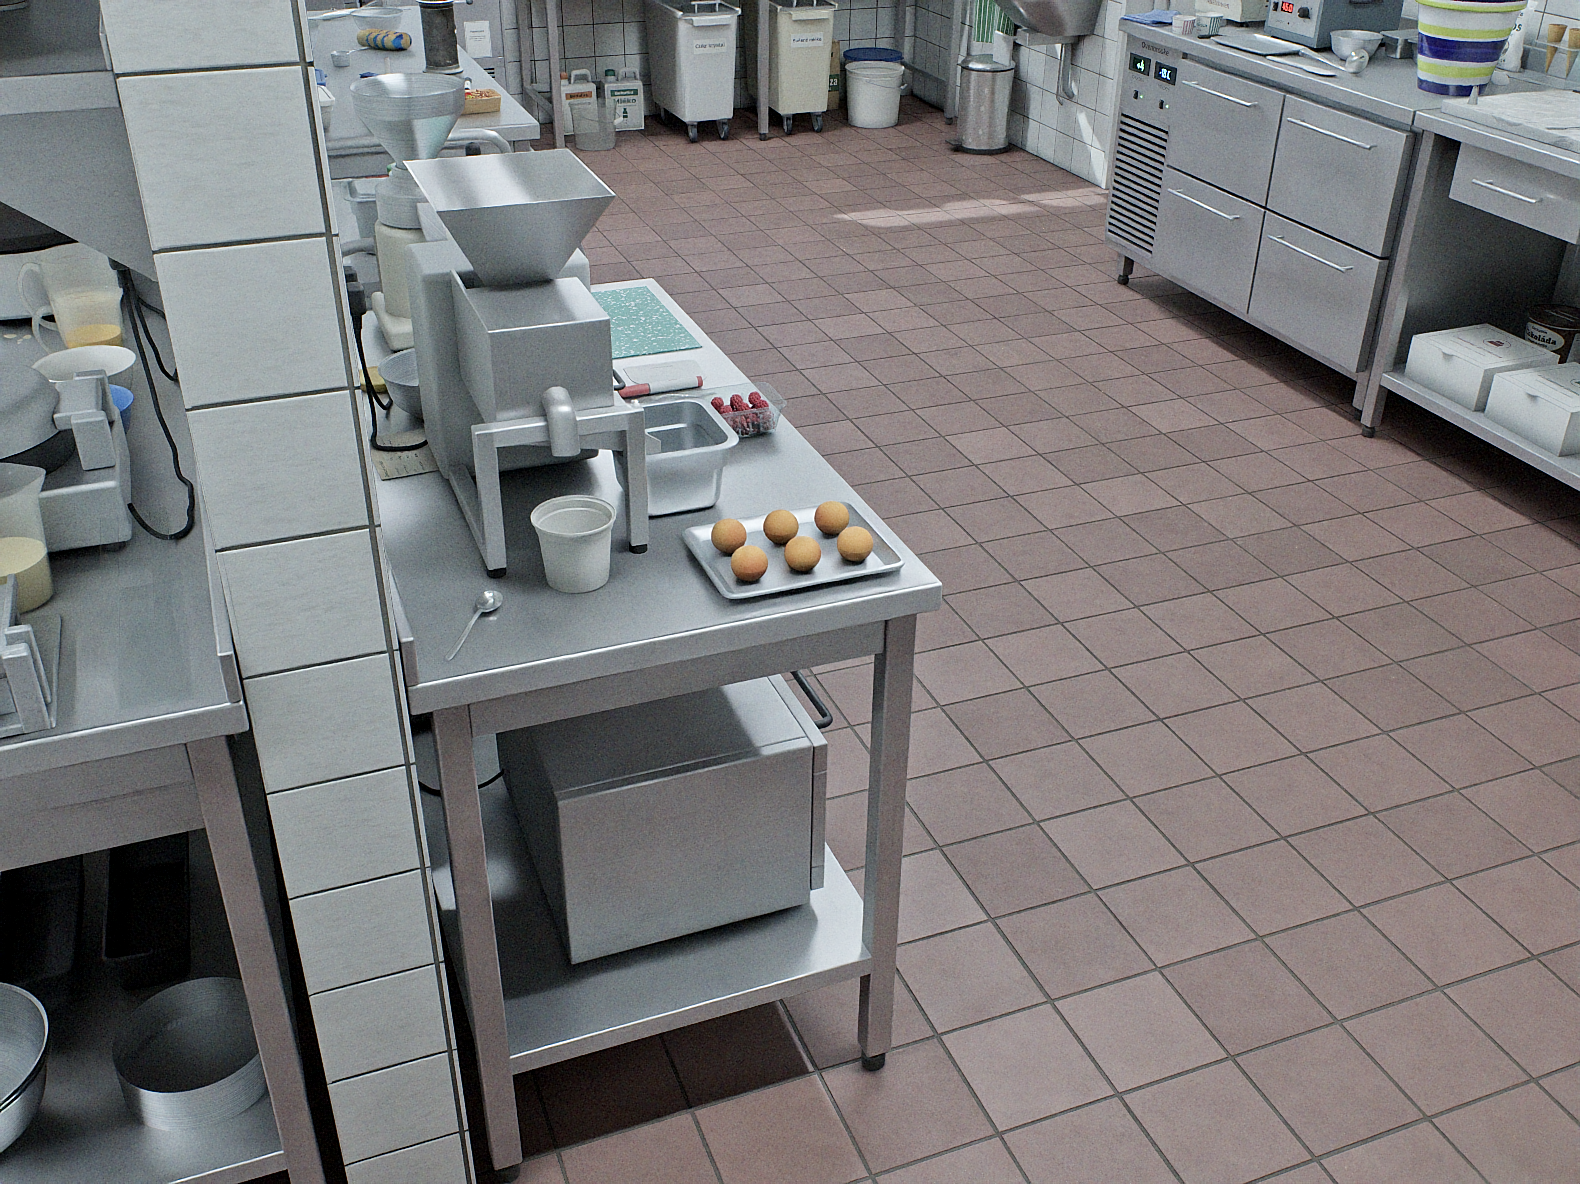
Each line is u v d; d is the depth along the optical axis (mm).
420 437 2181
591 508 1834
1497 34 3889
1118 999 2395
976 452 4159
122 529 1799
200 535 1857
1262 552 3679
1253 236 4532
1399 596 3502
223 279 1354
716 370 2417
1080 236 5888
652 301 2688
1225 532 3767
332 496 1490
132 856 2329
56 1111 1936
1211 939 2514
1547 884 2641
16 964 2158
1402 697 3141
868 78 7241
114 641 1645
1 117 1372
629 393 2307
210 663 1610
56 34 1399
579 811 1972
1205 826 2770
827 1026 2339
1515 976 2447
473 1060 2273
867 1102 2212
